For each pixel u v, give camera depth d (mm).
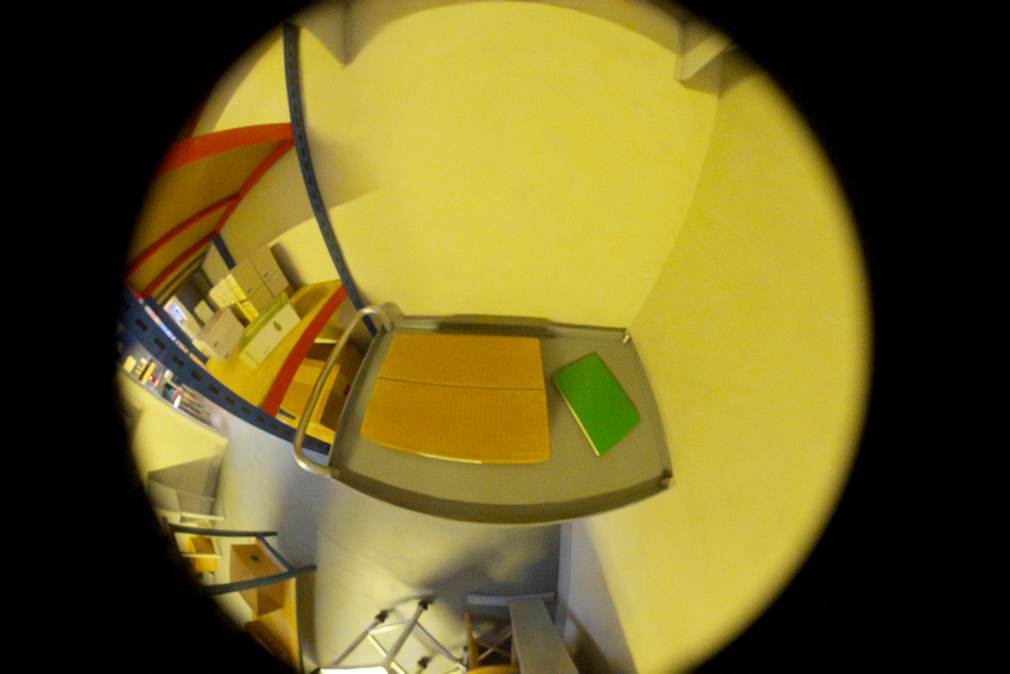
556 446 313
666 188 200
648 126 118
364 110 119
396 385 284
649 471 250
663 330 362
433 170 247
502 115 166
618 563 236
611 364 435
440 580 454
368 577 359
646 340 434
